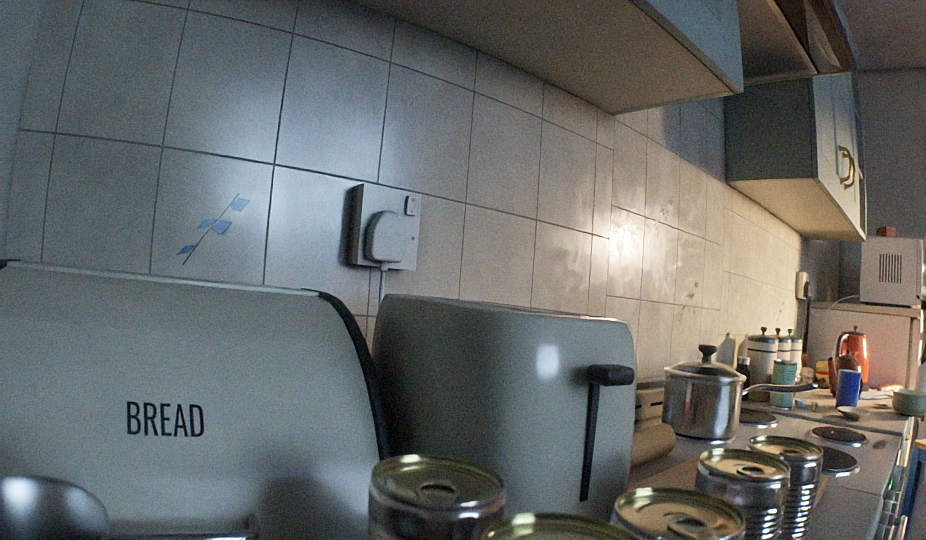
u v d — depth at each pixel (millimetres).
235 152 578
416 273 744
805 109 1115
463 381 361
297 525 337
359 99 676
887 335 1593
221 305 397
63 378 261
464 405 358
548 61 805
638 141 1059
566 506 357
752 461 331
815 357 1889
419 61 729
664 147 1124
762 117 1229
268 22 588
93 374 278
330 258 664
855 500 514
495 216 827
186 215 545
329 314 459
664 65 739
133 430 281
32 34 395
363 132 683
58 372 260
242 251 591
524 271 869
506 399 341
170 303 365
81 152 454
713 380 871
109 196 482
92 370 279
